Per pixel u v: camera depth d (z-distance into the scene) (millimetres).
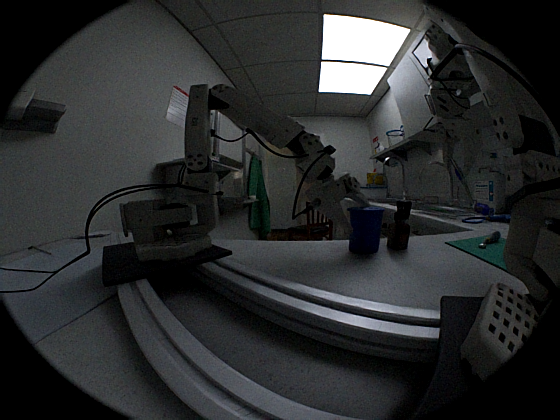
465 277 113
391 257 214
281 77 1366
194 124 165
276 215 3704
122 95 393
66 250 193
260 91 1666
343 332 71
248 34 652
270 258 247
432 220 476
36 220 173
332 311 85
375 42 615
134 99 464
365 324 68
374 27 421
